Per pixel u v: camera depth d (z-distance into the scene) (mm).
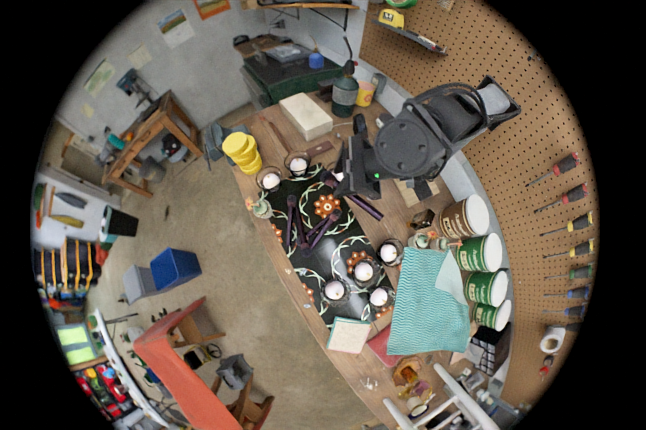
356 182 231
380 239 495
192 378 563
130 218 1290
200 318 1257
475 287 386
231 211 1453
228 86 1330
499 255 315
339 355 426
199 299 1233
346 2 192
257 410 750
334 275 476
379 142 144
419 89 369
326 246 492
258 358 1191
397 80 420
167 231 1426
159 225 1441
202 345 1195
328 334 442
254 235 1409
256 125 585
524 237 220
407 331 418
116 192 1586
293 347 1221
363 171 226
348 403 1058
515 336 212
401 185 517
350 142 245
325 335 442
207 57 806
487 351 282
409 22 157
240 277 1342
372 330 441
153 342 548
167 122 916
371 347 418
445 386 344
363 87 549
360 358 422
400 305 450
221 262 1366
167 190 1523
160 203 1493
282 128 577
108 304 1169
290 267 483
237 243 1398
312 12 362
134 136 729
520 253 243
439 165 356
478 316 377
